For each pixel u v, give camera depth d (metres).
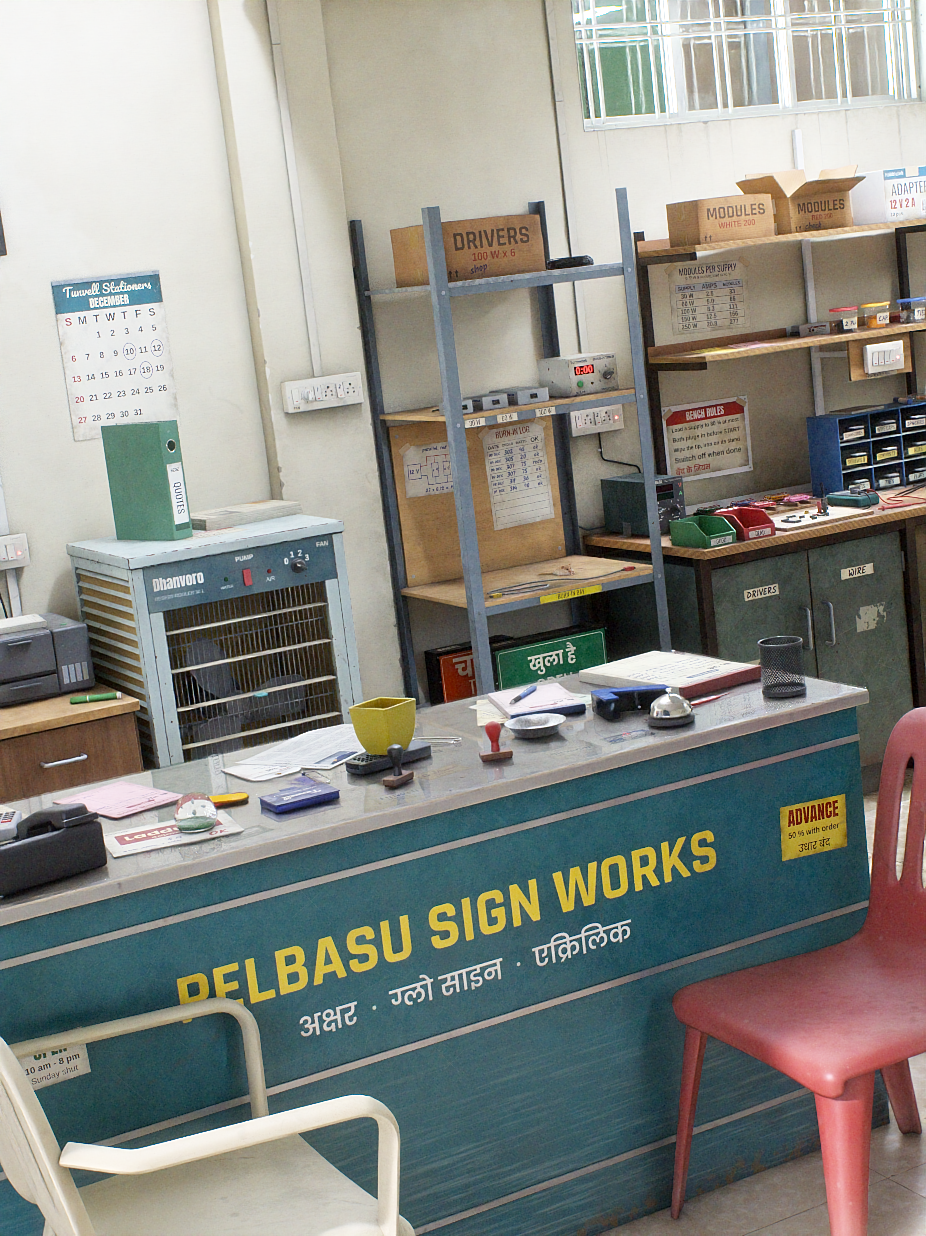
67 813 3.039
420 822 3.262
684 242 5.880
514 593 5.466
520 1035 3.396
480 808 3.314
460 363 5.832
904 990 3.341
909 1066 4.056
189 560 4.894
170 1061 3.095
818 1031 3.201
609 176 6.007
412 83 5.669
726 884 3.571
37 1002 2.984
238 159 5.364
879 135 6.472
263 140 5.390
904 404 6.336
